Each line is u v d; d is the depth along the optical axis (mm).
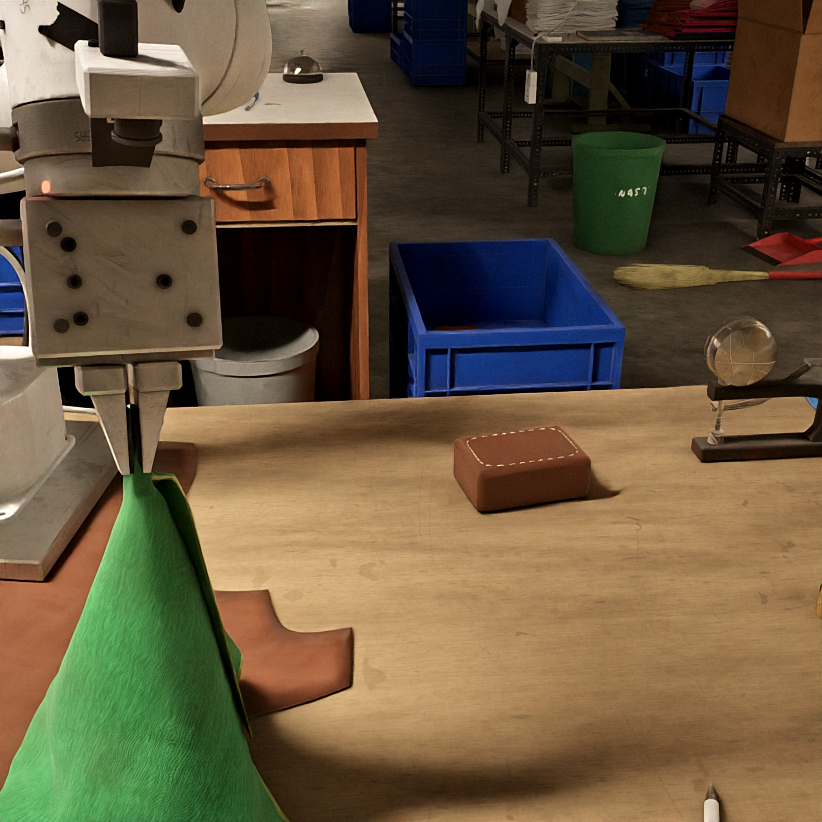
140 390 456
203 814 476
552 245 2525
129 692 470
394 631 665
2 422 742
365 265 1983
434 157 5776
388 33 10882
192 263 450
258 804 512
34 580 705
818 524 783
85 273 436
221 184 1849
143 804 468
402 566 729
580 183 4158
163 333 449
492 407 958
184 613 476
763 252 4247
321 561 734
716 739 583
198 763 477
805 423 934
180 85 348
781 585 714
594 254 4227
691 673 632
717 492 824
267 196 1906
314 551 745
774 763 568
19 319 2060
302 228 2442
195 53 448
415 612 683
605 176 4065
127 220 440
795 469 858
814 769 564
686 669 635
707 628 671
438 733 585
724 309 3671
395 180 5304
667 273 3914
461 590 705
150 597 470
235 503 803
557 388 2099
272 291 2498
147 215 442
